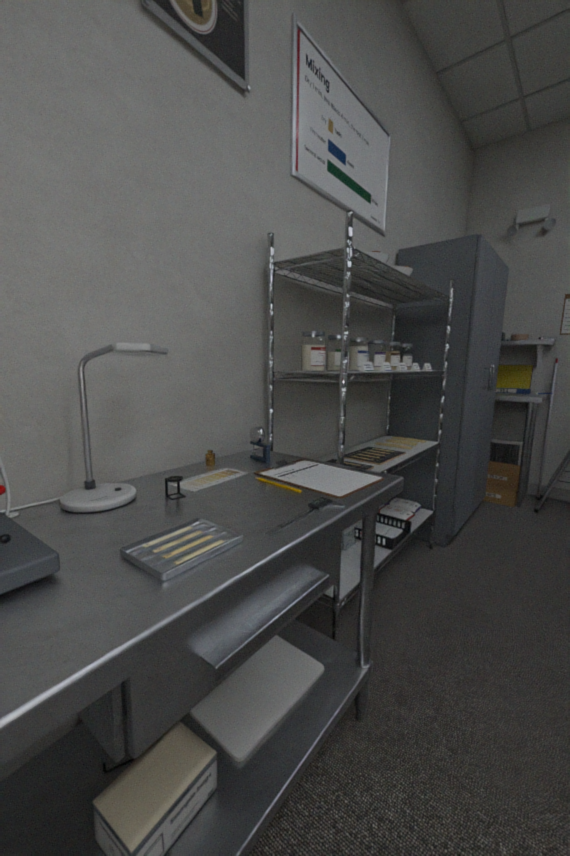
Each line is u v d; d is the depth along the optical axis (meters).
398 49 2.061
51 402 0.906
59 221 0.880
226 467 1.190
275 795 0.828
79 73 0.885
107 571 0.591
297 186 1.529
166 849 0.733
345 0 1.646
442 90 2.610
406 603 1.804
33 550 0.576
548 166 3.044
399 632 1.609
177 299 1.146
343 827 0.943
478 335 2.239
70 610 0.499
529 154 3.108
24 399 0.862
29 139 0.823
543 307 3.163
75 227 0.908
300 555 0.710
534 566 2.159
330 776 1.054
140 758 0.814
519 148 3.144
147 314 1.074
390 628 1.632
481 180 3.330
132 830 0.694
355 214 1.881
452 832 0.939
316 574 0.762
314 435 1.828
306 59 1.484
